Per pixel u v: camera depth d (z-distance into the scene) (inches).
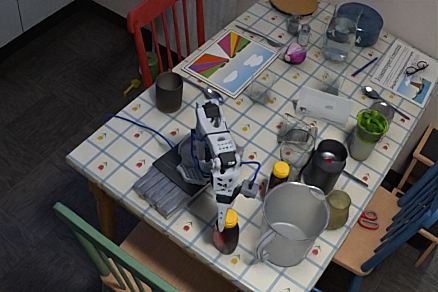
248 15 76.30
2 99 101.80
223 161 45.25
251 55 70.29
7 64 108.31
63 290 78.03
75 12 120.97
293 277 50.50
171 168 55.30
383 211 70.19
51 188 89.63
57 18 116.79
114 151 58.39
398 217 65.68
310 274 50.83
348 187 57.98
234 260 51.19
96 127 99.20
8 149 94.07
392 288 82.80
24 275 78.83
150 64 104.17
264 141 61.17
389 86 69.07
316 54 72.02
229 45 71.22
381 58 72.98
